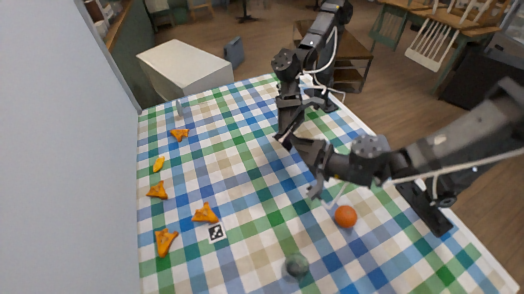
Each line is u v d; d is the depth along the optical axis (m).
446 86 1.858
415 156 0.371
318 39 0.576
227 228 0.566
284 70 0.514
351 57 1.822
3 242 0.204
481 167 0.348
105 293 0.347
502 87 0.264
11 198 0.234
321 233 0.537
